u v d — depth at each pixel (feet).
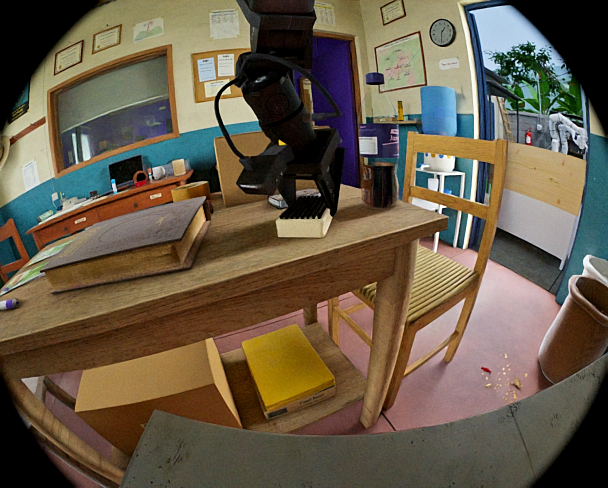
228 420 1.736
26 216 4.278
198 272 0.859
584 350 1.433
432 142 2.472
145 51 4.238
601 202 1.959
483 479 0.204
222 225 1.337
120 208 4.179
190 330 0.961
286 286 1.077
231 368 2.603
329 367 2.541
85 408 1.128
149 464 0.277
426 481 0.241
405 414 2.349
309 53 0.659
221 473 0.288
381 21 5.286
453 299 2.099
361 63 6.690
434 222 1.144
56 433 0.772
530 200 4.873
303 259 0.900
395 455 0.299
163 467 0.279
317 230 1.019
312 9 0.487
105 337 0.795
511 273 4.504
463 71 3.928
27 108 3.000
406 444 0.313
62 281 0.759
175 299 0.750
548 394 0.284
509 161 5.245
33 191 4.188
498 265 4.891
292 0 0.433
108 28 3.289
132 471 0.253
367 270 1.248
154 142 5.535
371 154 1.199
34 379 1.111
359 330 2.684
